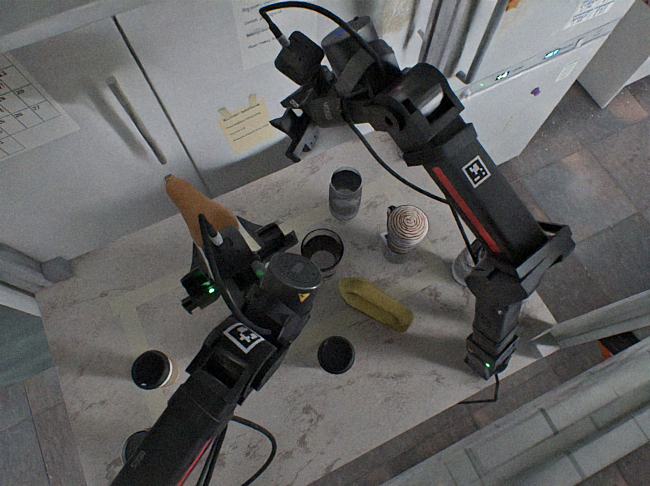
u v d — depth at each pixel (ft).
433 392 2.919
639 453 5.368
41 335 4.790
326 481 5.268
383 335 3.042
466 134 1.629
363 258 3.226
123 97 2.406
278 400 2.904
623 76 6.428
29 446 5.407
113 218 3.529
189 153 3.274
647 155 6.714
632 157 6.704
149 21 2.248
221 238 1.690
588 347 5.783
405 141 1.700
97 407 2.894
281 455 2.797
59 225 3.298
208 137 3.216
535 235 1.707
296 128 2.028
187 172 3.458
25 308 3.981
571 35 4.066
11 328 4.358
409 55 3.490
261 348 1.570
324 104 1.938
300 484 2.743
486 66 3.830
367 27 1.649
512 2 3.140
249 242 3.268
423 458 5.348
